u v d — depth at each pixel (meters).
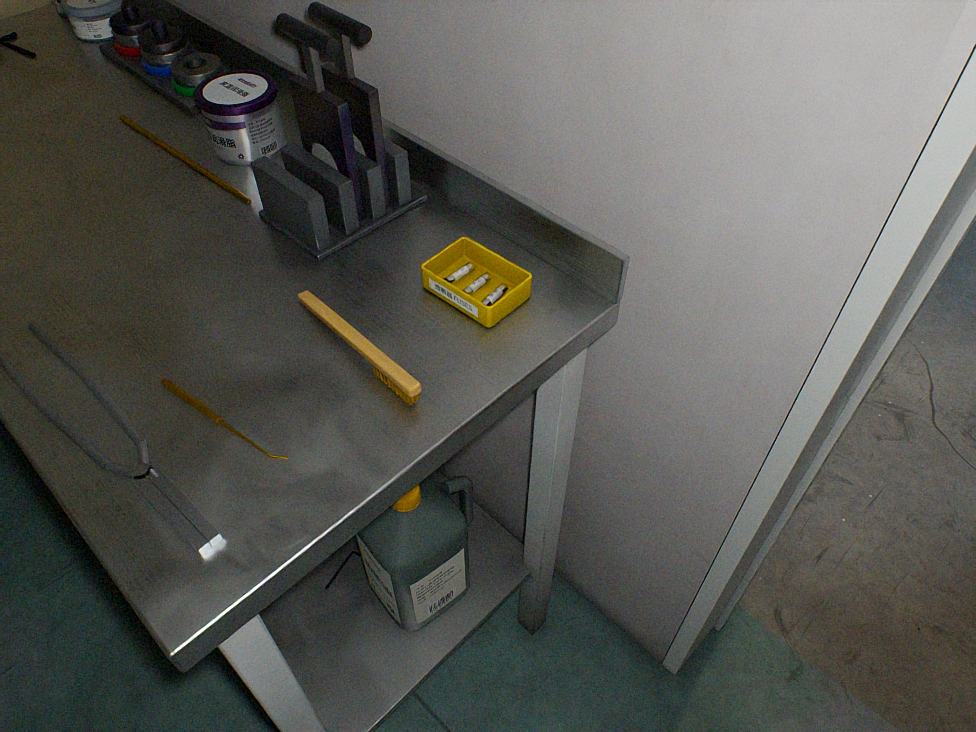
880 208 0.585
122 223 0.855
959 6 0.475
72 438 0.637
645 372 0.914
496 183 0.803
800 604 1.419
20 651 1.363
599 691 1.311
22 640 1.377
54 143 0.973
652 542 1.128
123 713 1.289
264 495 0.605
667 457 0.978
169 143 0.972
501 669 1.338
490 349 0.716
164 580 0.555
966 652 1.356
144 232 0.843
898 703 1.296
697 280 0.768
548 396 0.862
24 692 1.313
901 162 0.554
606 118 0.738
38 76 1.100
